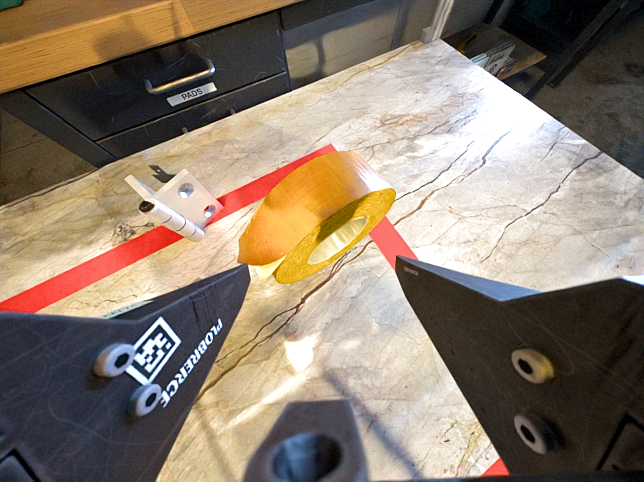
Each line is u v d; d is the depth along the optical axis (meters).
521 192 0.278
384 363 0.208
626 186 0.278
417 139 0.317
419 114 0.337
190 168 0.305
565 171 0.289
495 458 0.180
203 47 0.384
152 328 0.053
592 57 1.640
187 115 0.462
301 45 1.053
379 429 0.189
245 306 0.231
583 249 0.248
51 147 1.403
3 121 1.505
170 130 0.469
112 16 0.290
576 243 0.250
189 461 0.183
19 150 1.398
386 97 0.354
